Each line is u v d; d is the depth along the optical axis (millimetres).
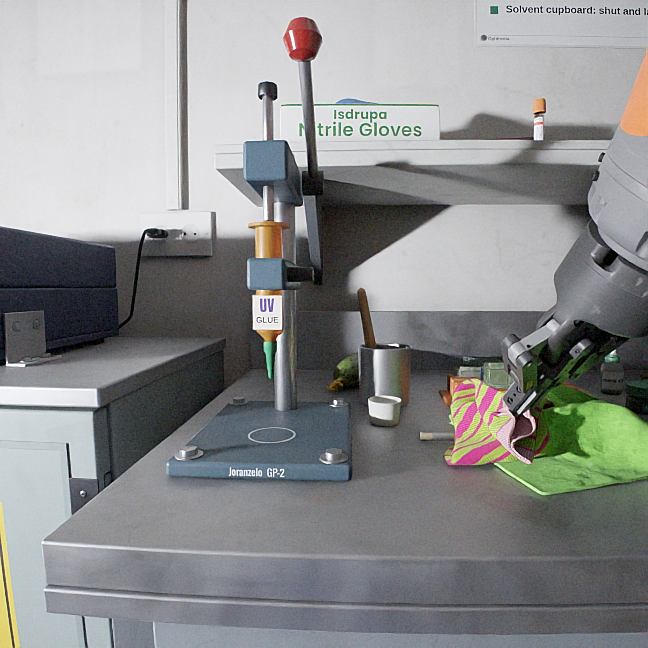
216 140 838
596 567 236
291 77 821
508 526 272
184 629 262
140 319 876
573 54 788
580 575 237
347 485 335
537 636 250
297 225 843
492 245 826
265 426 437
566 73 792
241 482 340
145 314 875
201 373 707
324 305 853
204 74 829
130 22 828
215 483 338
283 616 247
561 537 257
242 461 347
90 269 690
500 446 369
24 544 424
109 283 747
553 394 488
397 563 242
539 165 553
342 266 845
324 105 569
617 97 790
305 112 385
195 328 871
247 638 260
